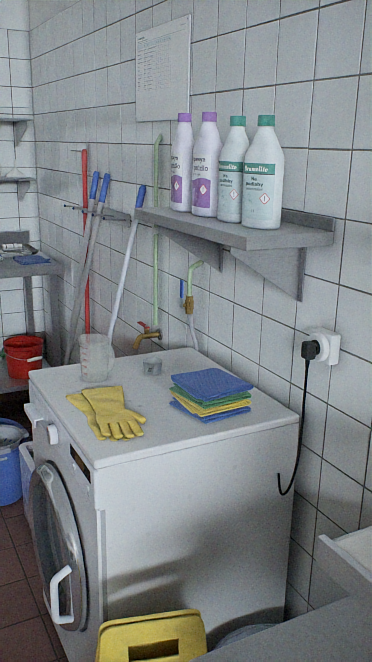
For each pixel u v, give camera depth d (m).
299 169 1.481
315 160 1.425
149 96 2.155
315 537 1.608
